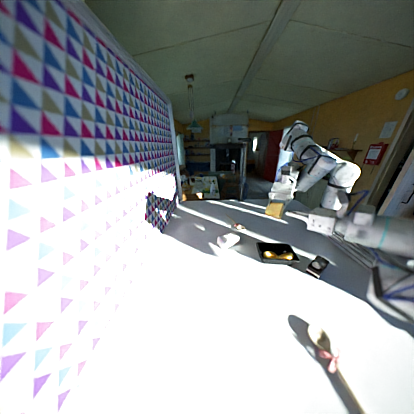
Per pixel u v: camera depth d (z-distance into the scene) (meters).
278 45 1.651
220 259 0.748
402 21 1.189
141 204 0.696
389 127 1.948
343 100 2.615
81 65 0.385
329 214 0.462
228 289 0.591
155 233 0.858
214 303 0.540
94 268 0.412
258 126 5.629
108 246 0.470
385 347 0.415
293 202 1.456
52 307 0.303
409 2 1.051
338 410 0.318
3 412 0.230
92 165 0.414
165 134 1.091
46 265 0.294
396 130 1.877
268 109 4.051
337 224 0.443
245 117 5.113
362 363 0.385
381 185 2.135
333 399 0.332
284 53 1.764
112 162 0.498
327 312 0.503
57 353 0.311
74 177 0.358
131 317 0.501
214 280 0.632
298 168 0.767
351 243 0.793
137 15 1.039
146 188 0.753
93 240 0.411
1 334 0.230
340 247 0.802
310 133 3.500
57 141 0.320
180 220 1.150
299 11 1.235
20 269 0.254
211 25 1.252
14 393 0.243
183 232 0.989
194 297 0.563
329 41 1.491
